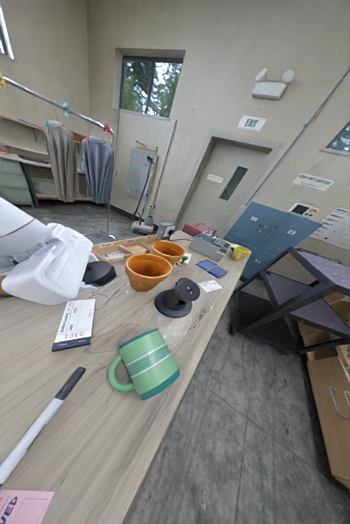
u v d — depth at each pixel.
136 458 0.204
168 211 2.782
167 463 0.660
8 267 1.320
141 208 3.074
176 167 2.314
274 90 1.433
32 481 0.171
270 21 1.300
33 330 0.301
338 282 0.781
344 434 0.780
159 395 0.268
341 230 1.720
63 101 2.283
